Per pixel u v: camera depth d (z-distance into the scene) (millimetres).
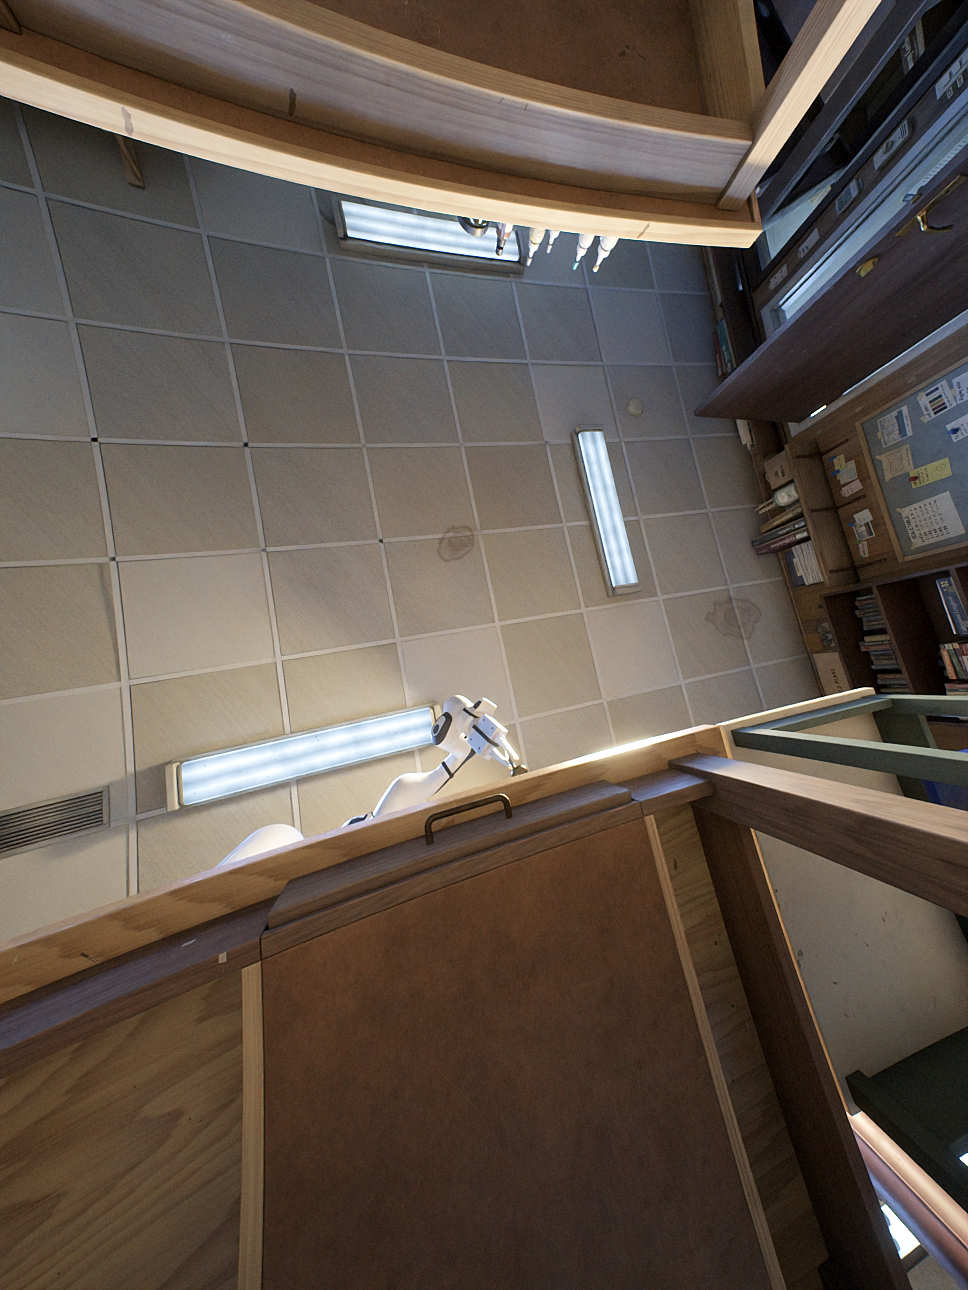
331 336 2434
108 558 1953
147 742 1870
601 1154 503
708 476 3038
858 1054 717
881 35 1110
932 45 1405
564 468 2717
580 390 2869
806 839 498
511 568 2487
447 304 2685
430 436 2495
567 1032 512
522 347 2789
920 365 2265
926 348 2231
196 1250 484
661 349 3119
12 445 1949
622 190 878
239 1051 510
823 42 766
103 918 498
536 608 2486
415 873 508
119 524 1990
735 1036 670
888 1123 657
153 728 1884
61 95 625
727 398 2453
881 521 2474
